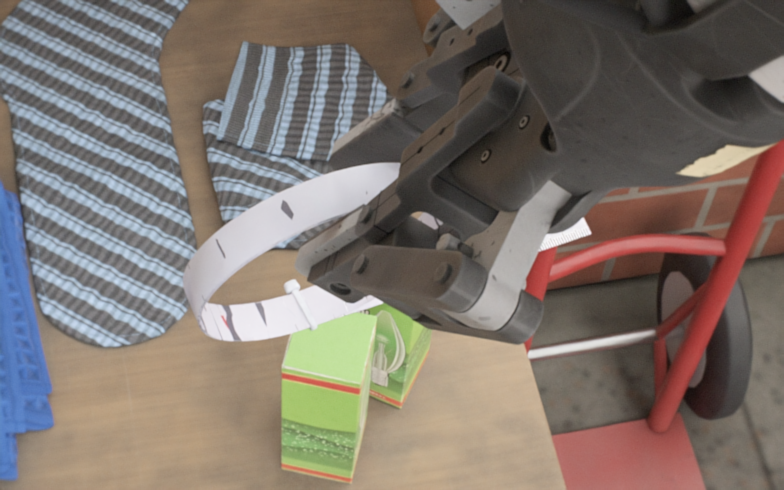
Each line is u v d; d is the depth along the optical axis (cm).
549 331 167.9
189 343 81.9
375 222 39.4
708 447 160.9
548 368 165.3
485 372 82.1
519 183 34.2
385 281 37.0
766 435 162.1
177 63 92.8
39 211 85.5
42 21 93.7
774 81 28.4
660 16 28.0
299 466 77.3
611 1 29.0
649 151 32.4
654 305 170.6
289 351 69.5
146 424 79.0
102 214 85.8
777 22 26.9
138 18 94.2
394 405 80.4
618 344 155.4
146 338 81.6
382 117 43.1
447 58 39.4
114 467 77.5
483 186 35.5
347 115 89.6
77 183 86.6
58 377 80.2
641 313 169.9
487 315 34.3
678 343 158.7
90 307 82.3
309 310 49.1
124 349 81.4
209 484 77.3
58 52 92.3
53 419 78.8
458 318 35.4
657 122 31.5
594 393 163.8
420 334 76.7
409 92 42.0
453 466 78.8
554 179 34.1
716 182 159.1
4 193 83.4
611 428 160.6
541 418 80.7
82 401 79.5
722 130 31.3
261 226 41.8
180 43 93.8
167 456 78.1
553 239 52.2
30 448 77.7
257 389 80.6
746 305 149.2
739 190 161.5
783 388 165.5
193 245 85.0
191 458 78.1
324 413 71.9
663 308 162.3
